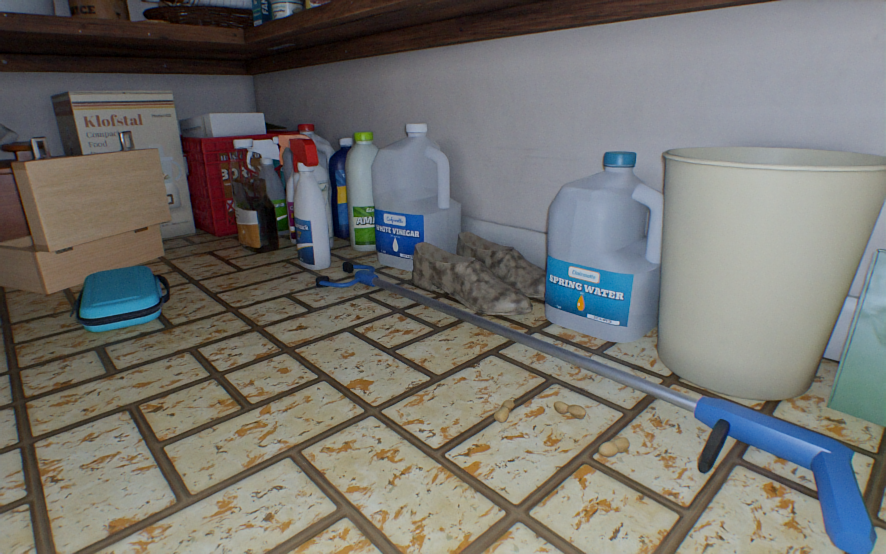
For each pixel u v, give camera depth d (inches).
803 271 19.04
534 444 19.35
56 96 49.44
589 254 26.85
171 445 19.65
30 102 52.36
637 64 29.38
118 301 30.15
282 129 64.61
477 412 21.49
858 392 20.34
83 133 45.34
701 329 21.94
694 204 20.80
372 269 38.80
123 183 39.71
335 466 18.37
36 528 15.68
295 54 55.23
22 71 50.80
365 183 43.59
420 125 38.45
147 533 15.48
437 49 41.13
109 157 38.39
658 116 29.18
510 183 38.70
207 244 49.65
